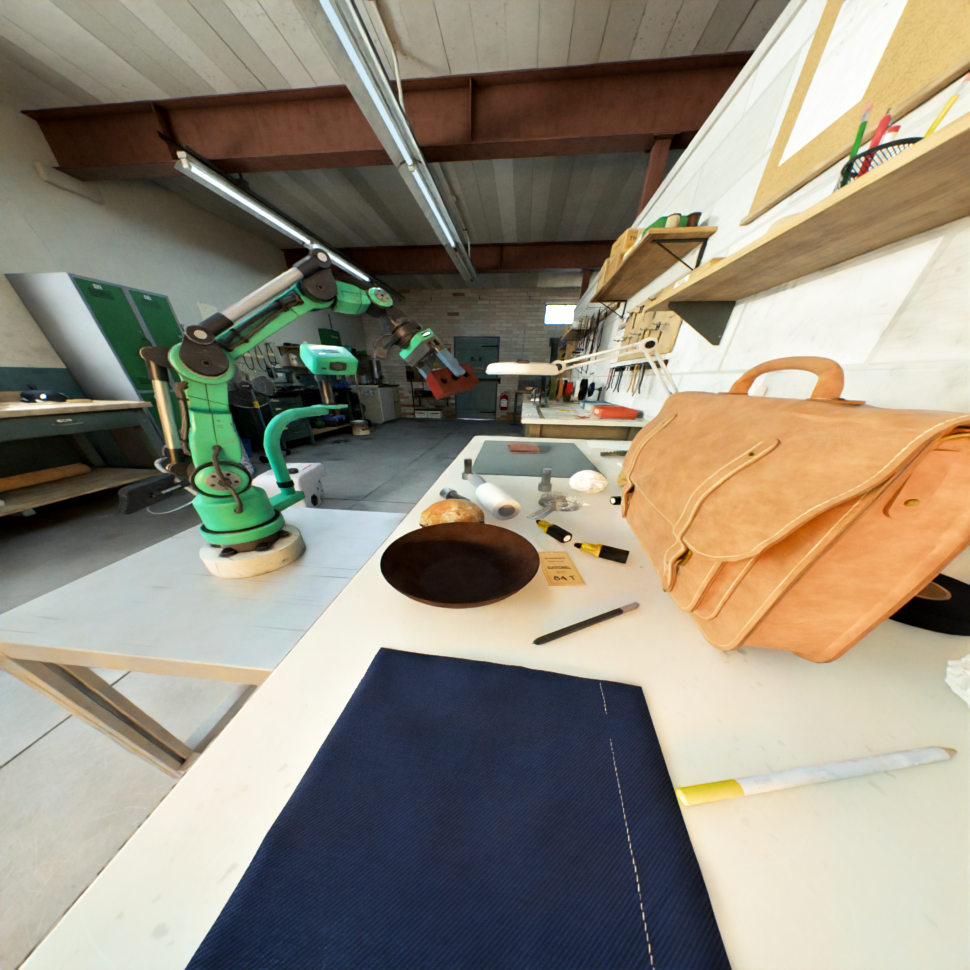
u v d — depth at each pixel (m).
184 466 0.464
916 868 0.158
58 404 1.826
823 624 0.237
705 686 0.250
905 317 0.478
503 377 6.375
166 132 1.928
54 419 1.705
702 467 0.287
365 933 0.136
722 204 0.985
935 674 0.264
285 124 1.873
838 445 0.191
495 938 0.135
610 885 0.150
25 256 1.999
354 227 3.368
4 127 1.877
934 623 0.306
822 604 0.227
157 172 2.081
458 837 0.165
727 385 0.880
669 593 0.328
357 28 1.141
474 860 0.157
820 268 0.615
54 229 2.108
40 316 2.040
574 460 0.932
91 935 0.135
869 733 0.218
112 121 1.953
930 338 0.446
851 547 0.202
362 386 5.761
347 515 0.726
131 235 2.511
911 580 0.202
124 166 2.026
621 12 1.361
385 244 3.788
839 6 0.624
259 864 0.155
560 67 1.601
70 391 2.255
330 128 1.861
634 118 1.707
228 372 0.405
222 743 0.206
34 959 0.130
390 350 6.337
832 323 0.593
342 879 0.151
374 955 0.131
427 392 6.421
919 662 0.275
